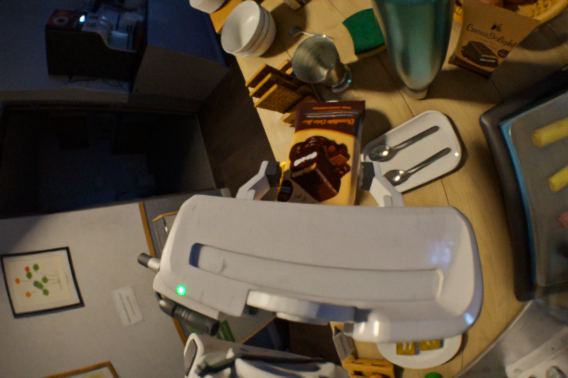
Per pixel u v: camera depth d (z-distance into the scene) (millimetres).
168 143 3128
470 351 126
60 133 2454
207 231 119
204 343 94
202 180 2319
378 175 121
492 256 149
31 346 397
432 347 179
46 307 597
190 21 1686
